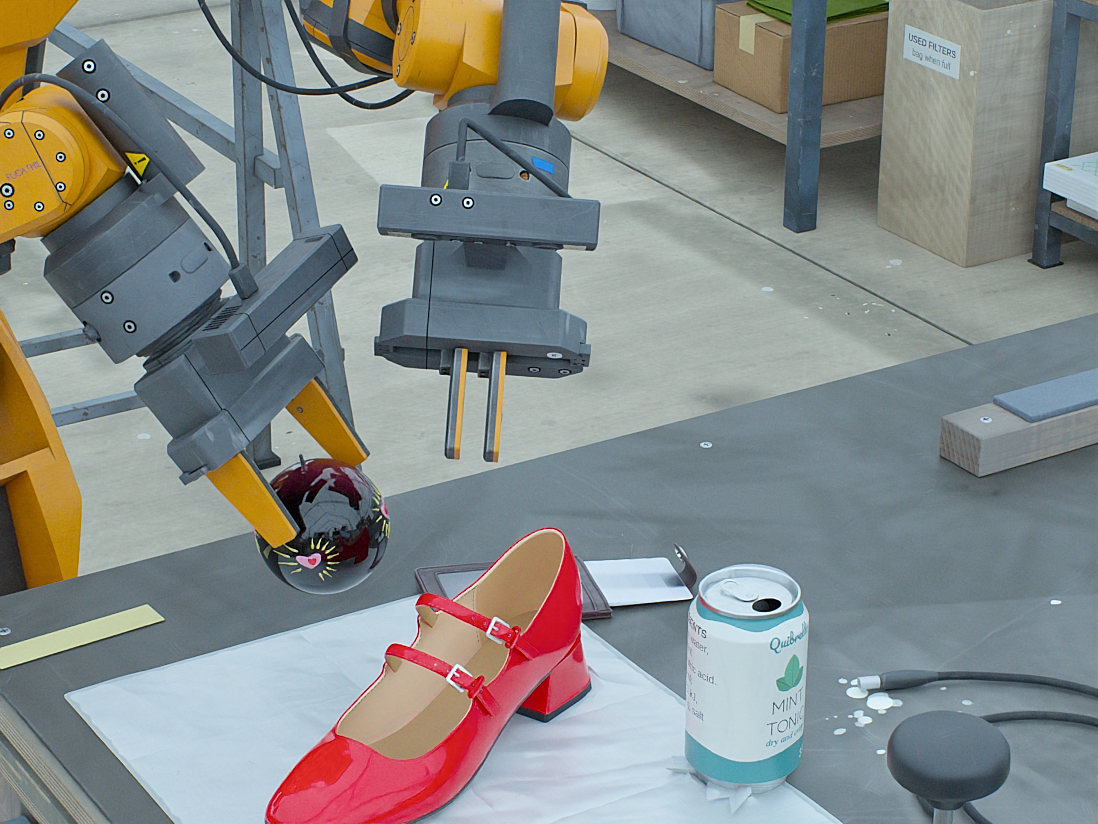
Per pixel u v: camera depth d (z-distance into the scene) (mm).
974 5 4855
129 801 1514
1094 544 1800
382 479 3980
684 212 4998
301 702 1610
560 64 1636
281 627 1695
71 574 2043
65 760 1553
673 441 1943
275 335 1520
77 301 1558
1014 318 4542
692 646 1495
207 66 5800
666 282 4685
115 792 1523
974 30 4584
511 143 1597
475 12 1630
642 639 1682
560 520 1830
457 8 1627
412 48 1623
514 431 4132
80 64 1538
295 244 1577
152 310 1546
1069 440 1924
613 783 1530
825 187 5122
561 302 4601
